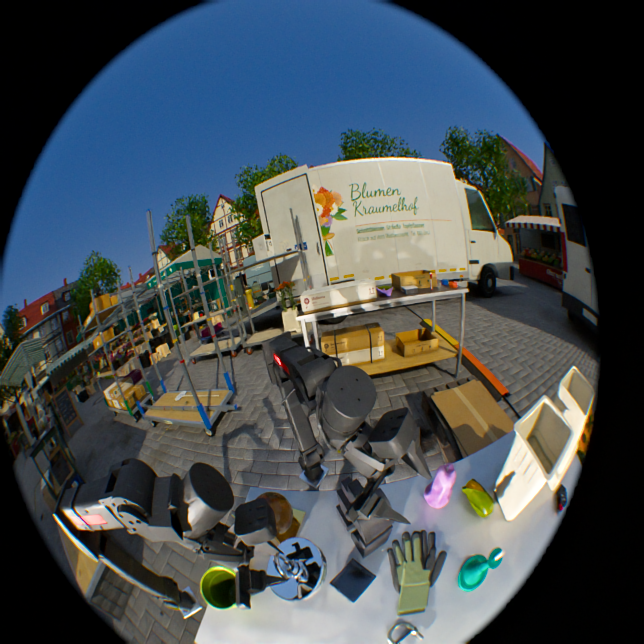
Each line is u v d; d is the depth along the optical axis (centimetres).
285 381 52.9
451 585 12.0
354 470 109.5
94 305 157.1
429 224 269.4
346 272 336.1
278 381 52.3
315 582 17.5
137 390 230.3
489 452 36.3
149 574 14.6
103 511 8.4
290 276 344.6
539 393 60.3
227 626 15.5
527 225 224.3
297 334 310.3
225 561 14.8
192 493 14.2
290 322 318.8
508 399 86.6
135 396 224.2
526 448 15.1
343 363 181.4
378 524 27.9
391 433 17.2
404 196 263.7
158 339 565.6
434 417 117.0
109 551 9.0
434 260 290.2
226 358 362.3
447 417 96.0
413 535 30.5
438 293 122.8
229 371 302.9
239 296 763.0
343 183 280.5
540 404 17.6
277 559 20.1
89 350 1042.8
